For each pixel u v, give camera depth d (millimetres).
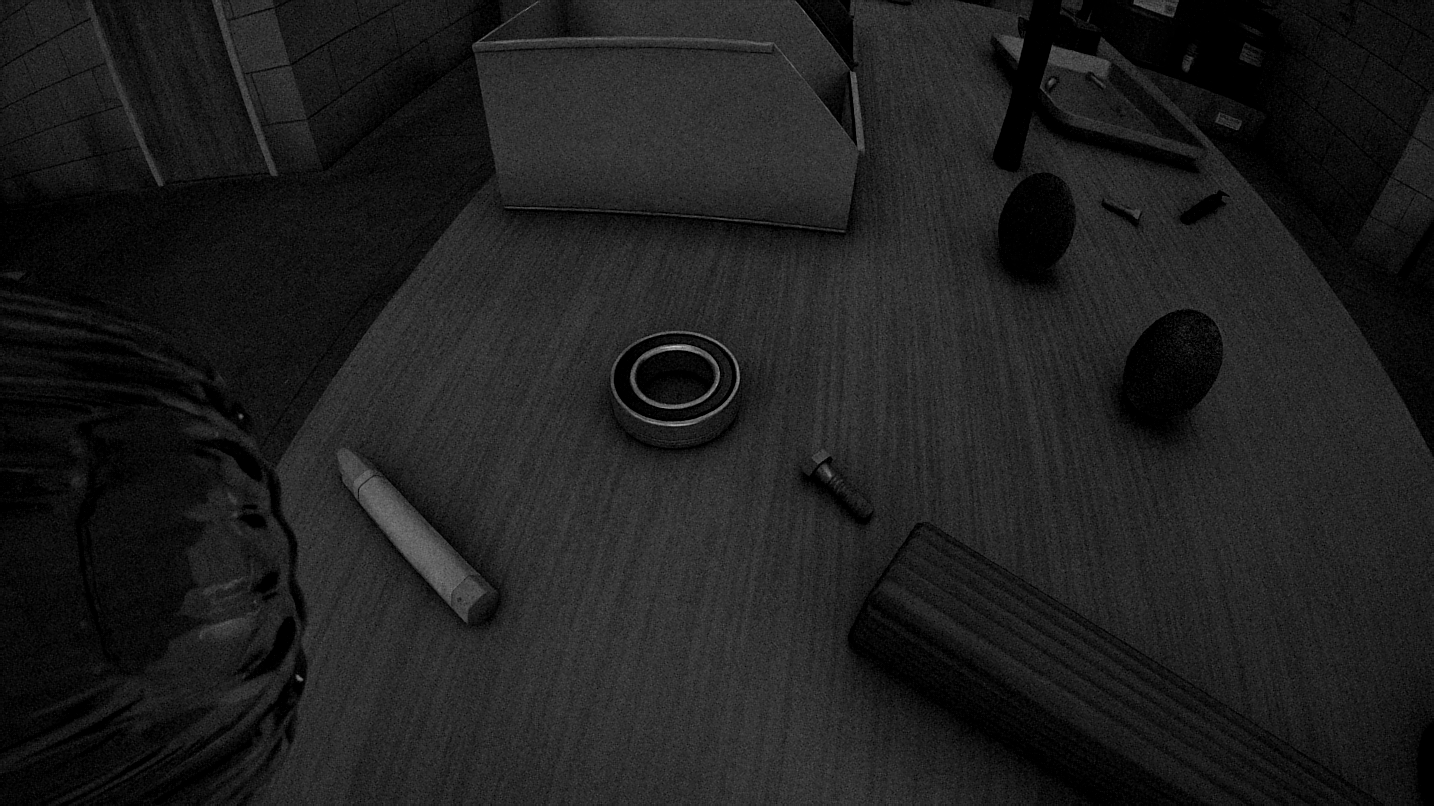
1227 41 2729
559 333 341
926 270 388
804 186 387
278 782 181
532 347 334
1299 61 2479
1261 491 279
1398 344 1805
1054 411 313
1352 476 286
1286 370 347
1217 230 469
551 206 420
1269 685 209
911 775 199
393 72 2549
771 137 364
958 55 718
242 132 2141
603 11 446
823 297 366
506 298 361
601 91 352
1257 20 2492
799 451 293
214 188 2281
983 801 192
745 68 332
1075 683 177
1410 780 163
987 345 344
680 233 406
